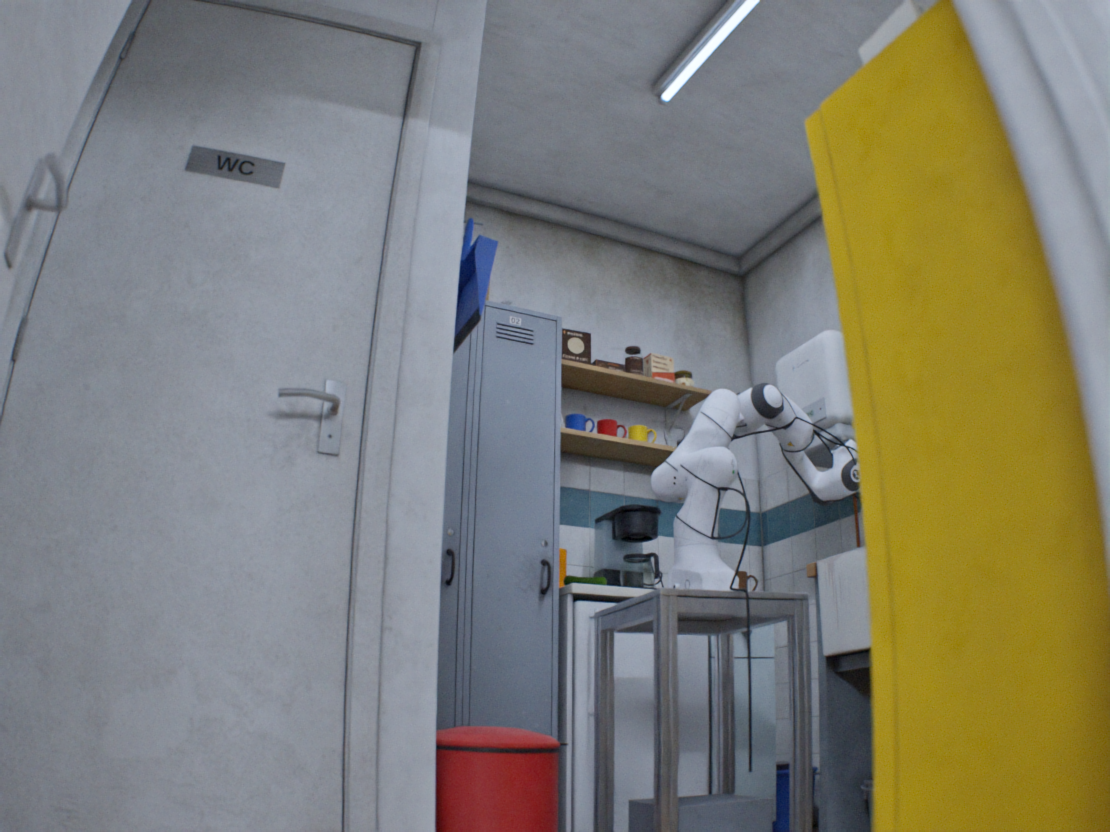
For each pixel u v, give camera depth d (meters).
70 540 1.279
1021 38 0.462
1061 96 0.418
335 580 1.482
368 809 1.344
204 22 1.732
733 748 2.093
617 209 3.635
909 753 0.724
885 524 0.831
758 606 1.857
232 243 1.600
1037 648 0.617
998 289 0.726
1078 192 0.418
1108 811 0.500
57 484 1.298
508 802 1.490
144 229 1.521
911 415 0.818
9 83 0.706
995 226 0.736
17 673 1.154
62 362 1.367
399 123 1.876
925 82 0.843
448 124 1.935
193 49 1.697
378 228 1.761
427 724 1.462
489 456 2.598
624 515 2.917
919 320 0.825
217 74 1.705
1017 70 0.466
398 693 1.459
